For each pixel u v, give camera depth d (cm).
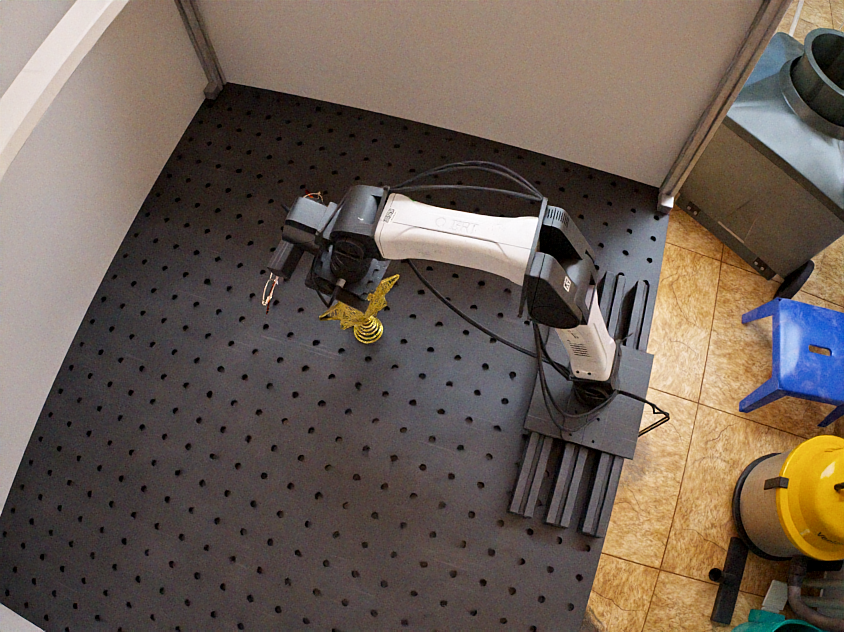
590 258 68.9
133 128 110.8
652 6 82.1
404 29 104.0
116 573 95.0
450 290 113.6
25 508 98.9
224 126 129.4
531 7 90.6
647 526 164.4
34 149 86.2
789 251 167.4
